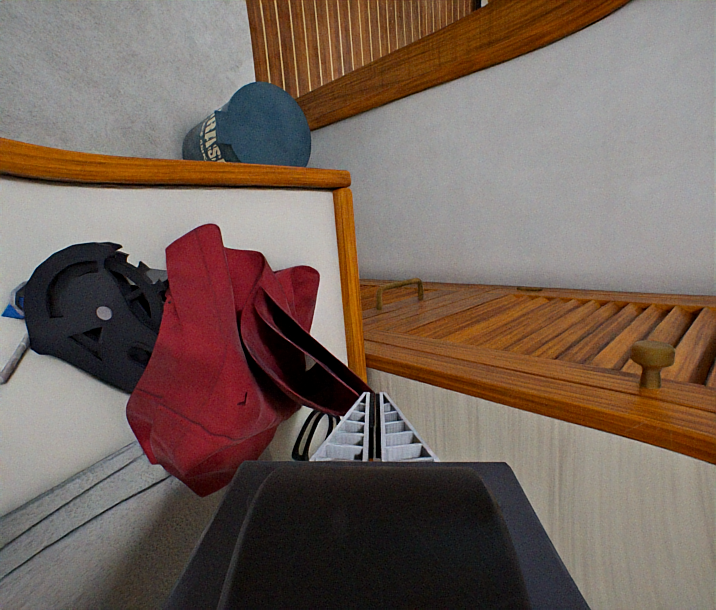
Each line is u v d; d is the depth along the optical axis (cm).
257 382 27.4
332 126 105.0
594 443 27.0
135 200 26.2
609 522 27.4
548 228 71.3
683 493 24.2
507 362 36.4
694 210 56.9
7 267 22.4
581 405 27.2
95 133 97.5
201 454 23.6
